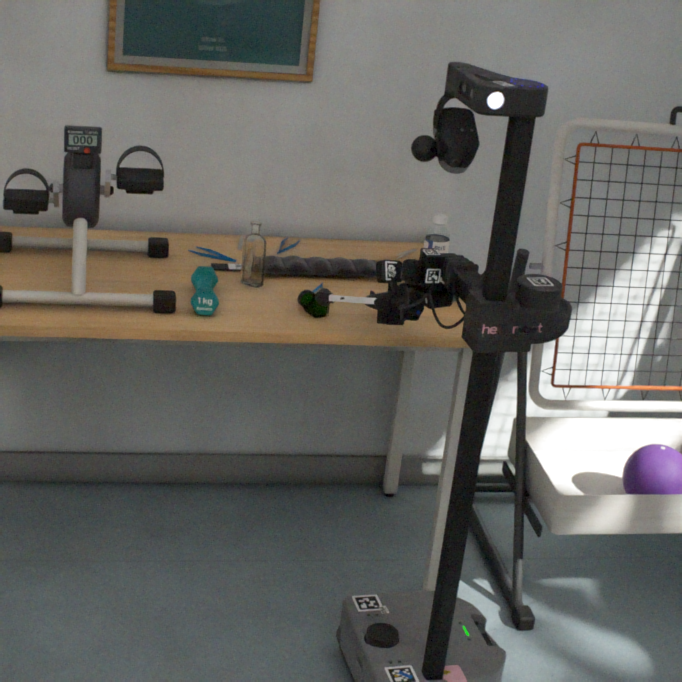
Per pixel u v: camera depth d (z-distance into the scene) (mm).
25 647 2931
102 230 3320
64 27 3120
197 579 3249
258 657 2989
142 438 3605
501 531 3603
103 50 3157
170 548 3364
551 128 3425
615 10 3320
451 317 3020
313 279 3153
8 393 3486
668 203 3568
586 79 3384
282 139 3321
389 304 2744
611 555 3543
